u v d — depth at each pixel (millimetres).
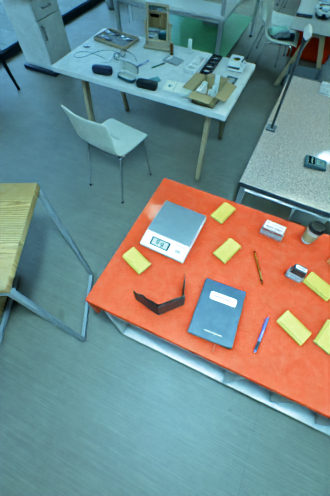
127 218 2269
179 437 1491
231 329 912
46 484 1374
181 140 2818
